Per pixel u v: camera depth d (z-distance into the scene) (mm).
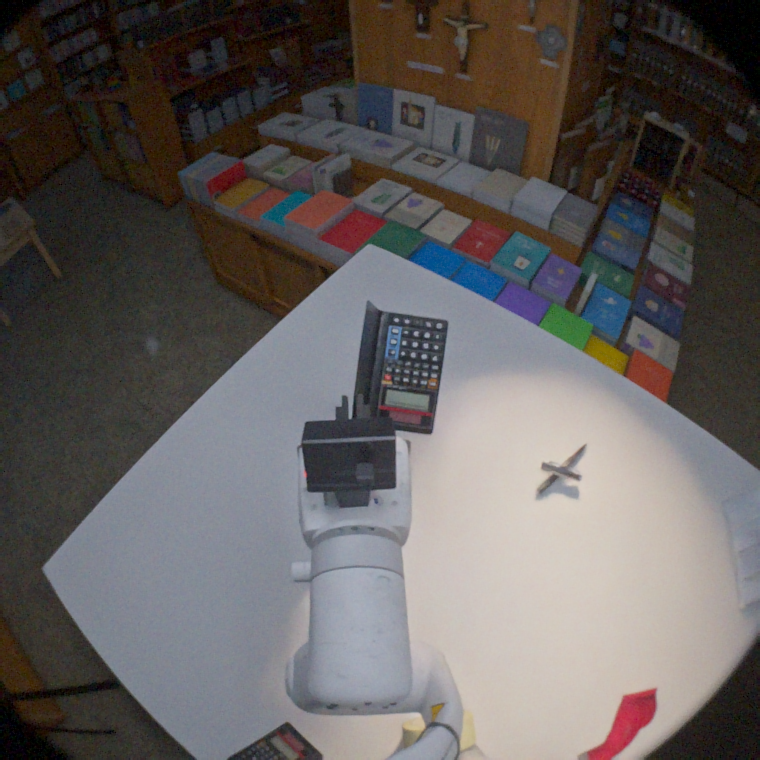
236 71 2842
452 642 576
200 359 2008
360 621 258
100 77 2274
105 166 3135
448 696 251
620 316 1193
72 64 3110
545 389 827
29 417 1876
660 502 659
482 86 1327
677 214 1495
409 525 342
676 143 1606
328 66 3165
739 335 1872
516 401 817
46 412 1888
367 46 1466
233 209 1631
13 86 2819
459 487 729
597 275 1180
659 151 1670
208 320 2148
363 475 286
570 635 552
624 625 541
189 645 585
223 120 2744
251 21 2543
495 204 1430
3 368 2097
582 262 1423
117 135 2548
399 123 1677
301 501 355
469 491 723
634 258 1324
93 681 1137
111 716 1053
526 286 1276
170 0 3544
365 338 477
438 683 271
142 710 1090
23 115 3171
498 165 1528
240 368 905
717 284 2118
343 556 300
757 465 1417
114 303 2299
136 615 612
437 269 1316
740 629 461
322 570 299
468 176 1532
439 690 264
